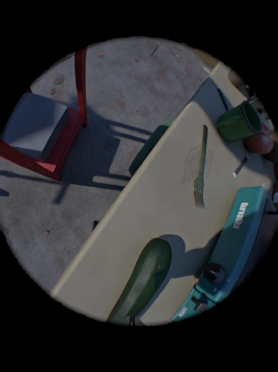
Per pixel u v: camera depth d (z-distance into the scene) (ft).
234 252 0.687
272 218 0.806
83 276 0.586
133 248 0.688
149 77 3.769
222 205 0.953
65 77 2.891
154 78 3.831
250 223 0.718
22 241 2.254
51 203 2.552
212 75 1.146
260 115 1.154
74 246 2.605
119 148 3.185
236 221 0.808
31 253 2.285
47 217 2.494
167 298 0.720
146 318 0.659
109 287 0.620
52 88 2.760
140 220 0.719
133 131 3.366
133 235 0.696
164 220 0.770
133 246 0.690
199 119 0.970
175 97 4.020
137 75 3.627
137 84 3.584
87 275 0.593
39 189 2.498
